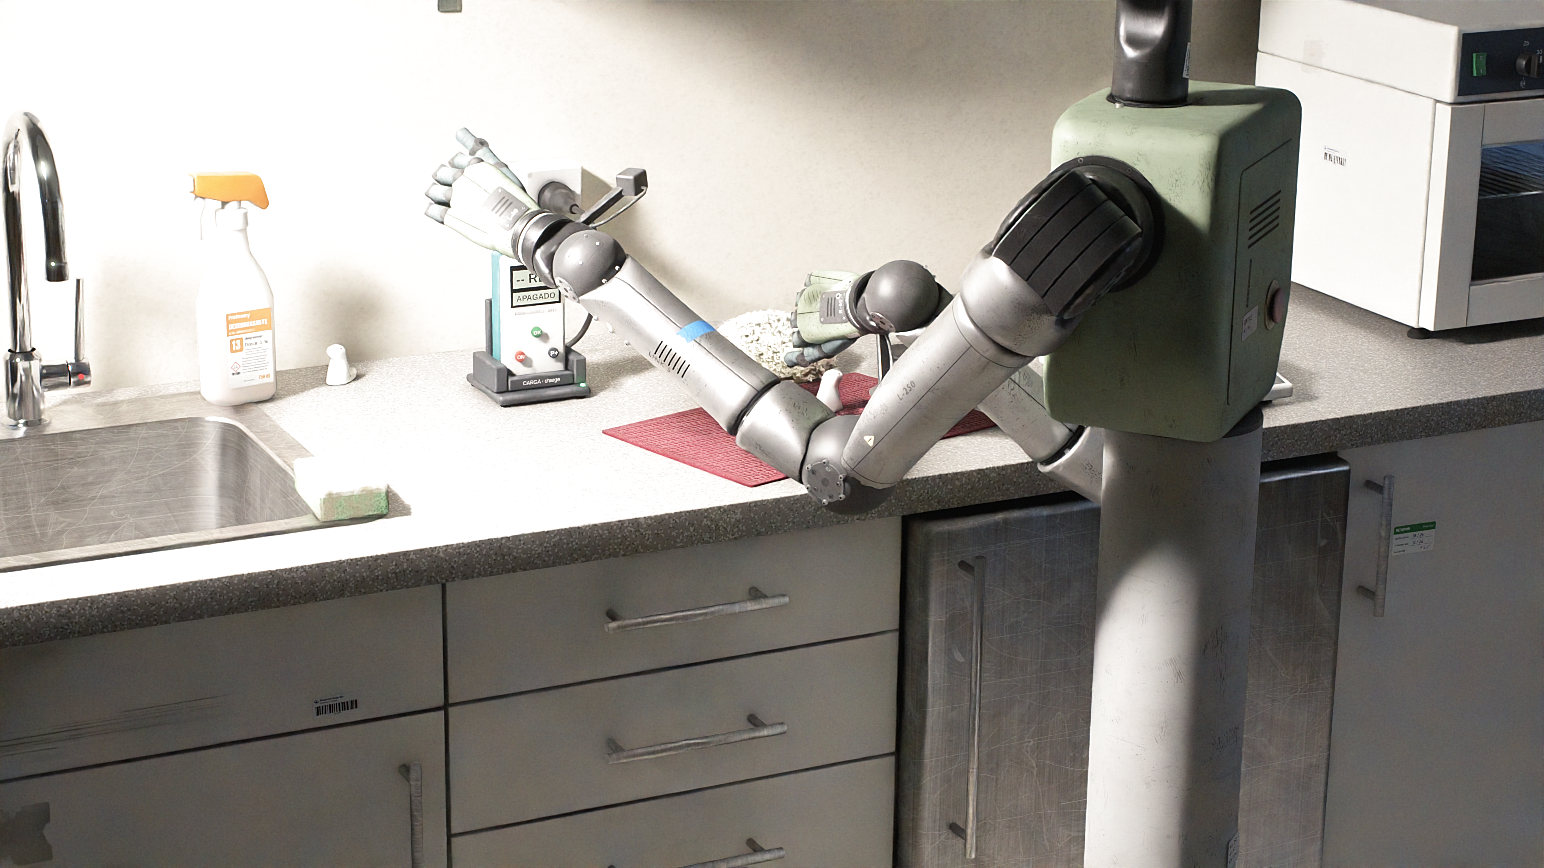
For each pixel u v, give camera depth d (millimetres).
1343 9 3658
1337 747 3505
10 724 2771
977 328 2655
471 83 3477
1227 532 2827
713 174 3649
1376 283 3664
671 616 3005
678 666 3081
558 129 3542
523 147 3528
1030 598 3200
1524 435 3502
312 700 2901
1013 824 3272
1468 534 3505
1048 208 2572
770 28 3629
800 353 3166
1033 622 3210
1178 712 2870
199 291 3280
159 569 2796
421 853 2951
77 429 3208
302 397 3343
